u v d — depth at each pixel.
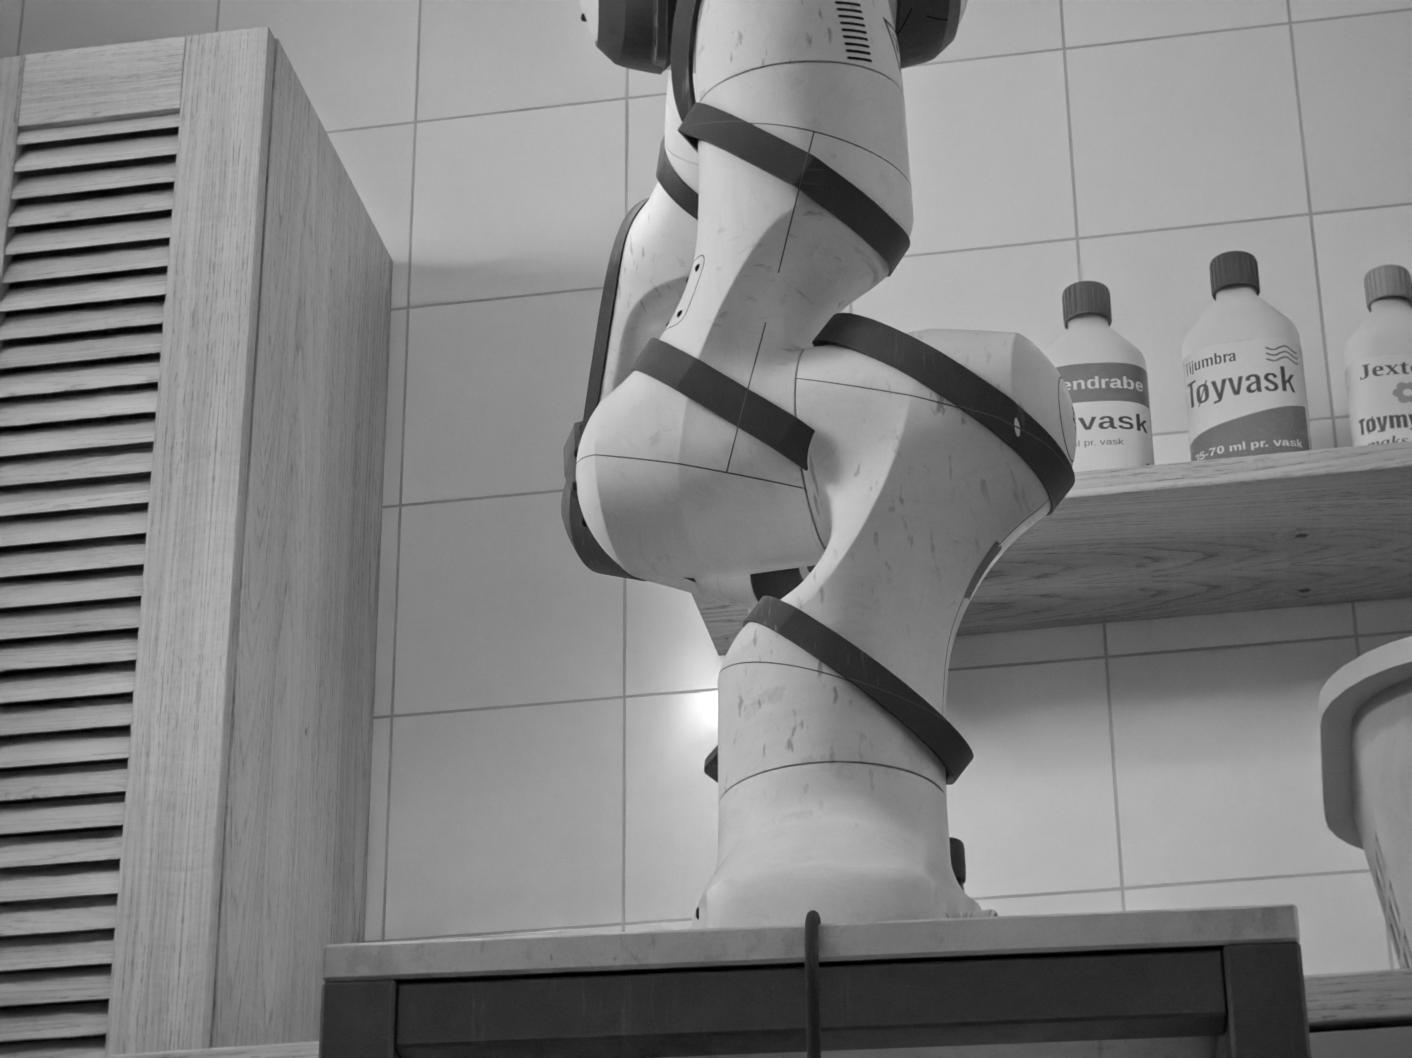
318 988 2.526
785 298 1.662
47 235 2.596
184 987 2.269
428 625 2.788
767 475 1.616
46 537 2.460
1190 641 2.651
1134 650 2.657
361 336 2.828
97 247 2.903
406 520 2.839
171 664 2.387
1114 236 2.835
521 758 2.715
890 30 1.716
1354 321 2.754
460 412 2.878
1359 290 2.767
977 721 2.654
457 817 2.702
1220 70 2.891
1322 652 2.625
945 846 1.539
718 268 1.657
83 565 2.443
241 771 2.385
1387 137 2.829
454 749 2.730
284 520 2.550
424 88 3.044
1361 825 2.183
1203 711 2.622
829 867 1.433
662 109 2.984
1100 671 2.654
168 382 2.499
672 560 1.654
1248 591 2.616
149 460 2.476
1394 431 2.530
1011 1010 1.292
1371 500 2.477
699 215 1.699
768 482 1.617
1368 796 2.086
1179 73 2.898
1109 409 2.580
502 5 3.071
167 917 2.296
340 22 3.098
